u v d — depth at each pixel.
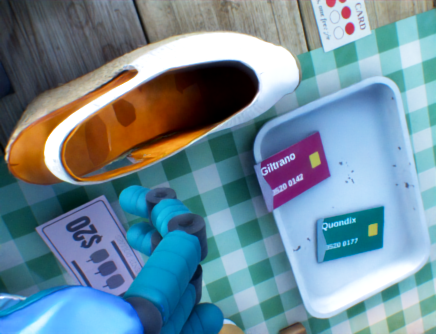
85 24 0.399
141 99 0.347
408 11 0.488
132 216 0.458
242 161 0.477
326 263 0.543
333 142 0.502
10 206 0.421
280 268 0.527
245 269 0.514
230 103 0.408
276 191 0.475
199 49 0.357
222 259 0.502
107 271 0.466
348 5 0.465
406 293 0.596
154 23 0.416
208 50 0.358
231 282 0.513
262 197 0.496
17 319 0.136
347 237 0.538
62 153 0.262
